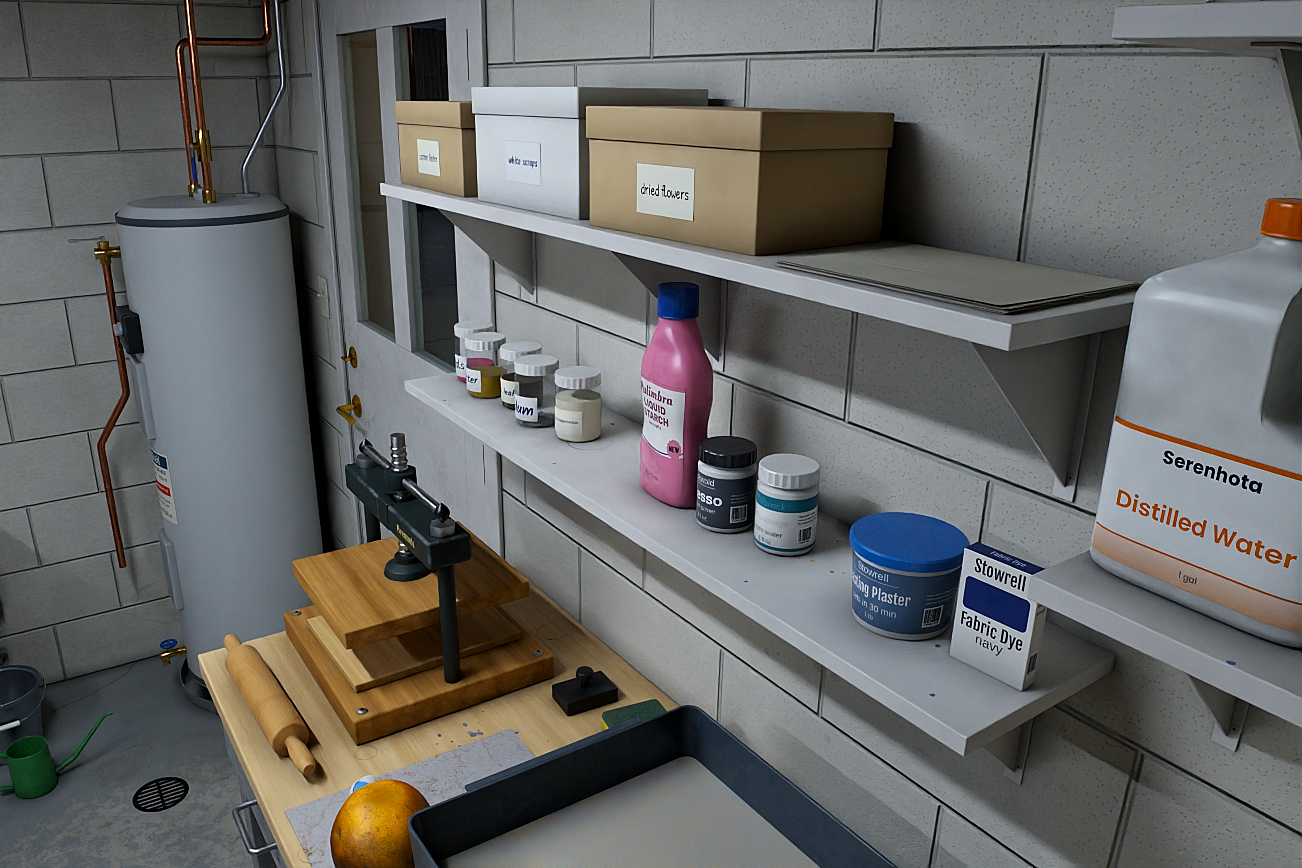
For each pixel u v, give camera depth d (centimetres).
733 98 118.6
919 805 113.3
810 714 127.4
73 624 299.5
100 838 237.9
